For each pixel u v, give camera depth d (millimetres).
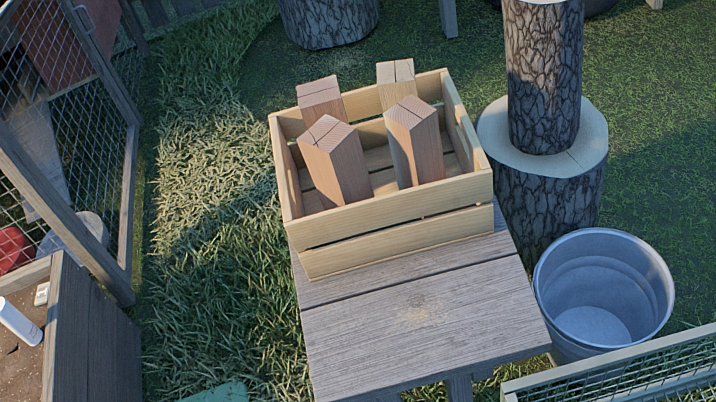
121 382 1536
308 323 1129
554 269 1418
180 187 1994
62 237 1450
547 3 940
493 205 1184
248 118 2028
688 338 964
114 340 1547
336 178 995
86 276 1455
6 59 2048
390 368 1073
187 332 1677
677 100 1897
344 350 1098
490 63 2054
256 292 1652
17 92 1939
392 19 2234
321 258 1107
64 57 1741
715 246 1654
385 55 2138
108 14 1915
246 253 1760
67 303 1332
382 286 1142
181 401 1598
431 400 1505
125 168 1953
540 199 1351
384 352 1086
